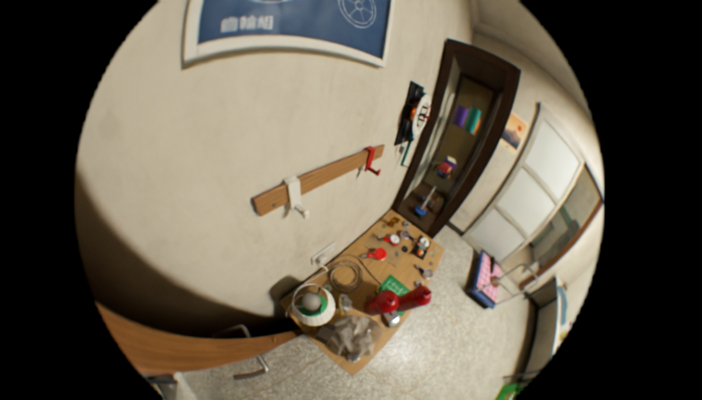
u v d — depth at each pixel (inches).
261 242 11.43
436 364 24.23
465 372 16.21
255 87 5.14
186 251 6.14
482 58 9.19
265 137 7.17
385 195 29.25
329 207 16.26
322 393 19.33
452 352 26.26
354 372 12.58
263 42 3.53
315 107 8.19
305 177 10.30
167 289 5.09
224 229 8.05
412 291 17.86
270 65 4.86
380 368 27.02
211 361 2.07
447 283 50.06
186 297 6.90
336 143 11.43
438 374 20.40
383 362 28.72
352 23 5.08
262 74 4.93
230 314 13.33
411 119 16.76
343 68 7.49
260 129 6.69
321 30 4.68
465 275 51.93
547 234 40.72
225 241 8.51
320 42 5.01
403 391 18.16
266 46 3.79
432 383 17.89
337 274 25.45
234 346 4.40
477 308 38.13
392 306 15.26
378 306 15.72
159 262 4.41
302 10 3.27
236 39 2.71
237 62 3.75
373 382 22.89
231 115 5.15
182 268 6.13
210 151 5.28
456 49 11.51
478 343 24.84
